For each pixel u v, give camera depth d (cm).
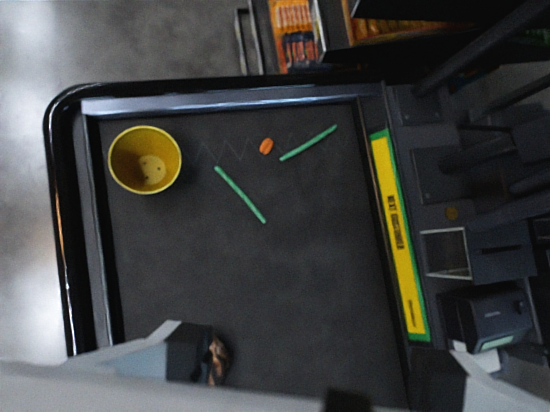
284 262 60.9
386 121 67.5
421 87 67.1
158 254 56.5
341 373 60.6
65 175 53.1
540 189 45.3
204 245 58.3
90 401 5.4
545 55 91.9
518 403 7.4
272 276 60.1
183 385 6.1
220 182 60.2
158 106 57.6
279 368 58.4
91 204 55.3
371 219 65.5
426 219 68.0
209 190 59.6
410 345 62.2
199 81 59.0
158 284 55.9
